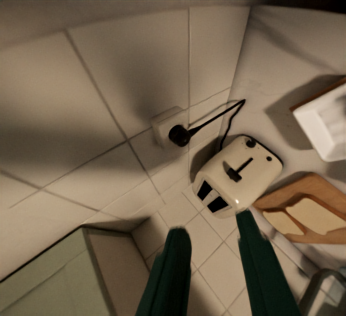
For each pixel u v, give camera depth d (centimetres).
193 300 39.6
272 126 28.8
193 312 37.8
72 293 20.8
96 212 29.3
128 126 20.3
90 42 11.2
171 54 17.0
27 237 21.1
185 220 55.1
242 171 28.9
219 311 37.5
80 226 29.6
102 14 10.7
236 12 18.4
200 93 25.9
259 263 5.3
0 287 20.8
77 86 12.9
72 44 10.6
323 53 16.1
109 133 18.9
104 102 15.9
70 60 11.1
